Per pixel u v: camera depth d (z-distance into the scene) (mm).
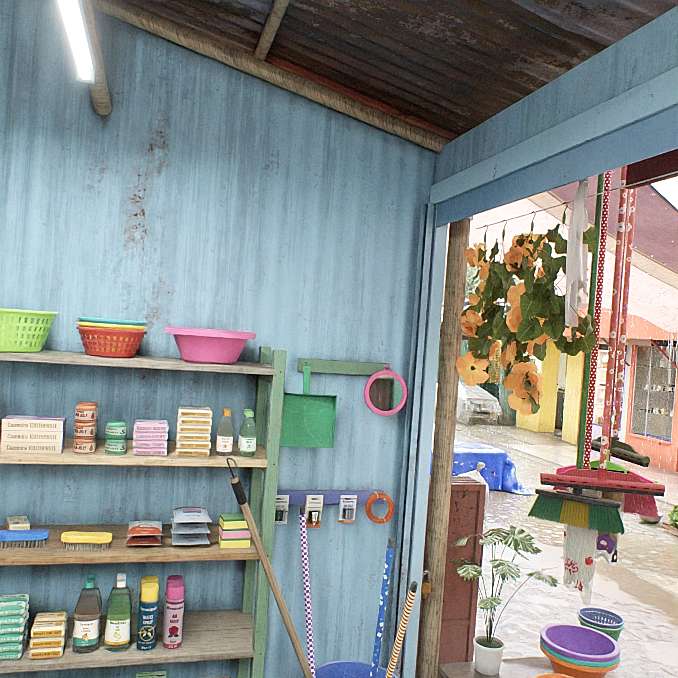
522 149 1989
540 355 2150
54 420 2024
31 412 2278
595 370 2387
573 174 1753
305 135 2503
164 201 2377
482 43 1979
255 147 2458
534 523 7144
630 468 10929
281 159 2479
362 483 2609
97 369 2326
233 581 2474
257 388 2440
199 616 2389
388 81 2394
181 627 2146
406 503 2599
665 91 1434
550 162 1861
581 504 2305
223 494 2461
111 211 2328
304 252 2522
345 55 2325
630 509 2472
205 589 2449
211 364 2119
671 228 3699
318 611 2575
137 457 2061
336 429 2570
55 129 2271
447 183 2494
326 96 2449
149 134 2354
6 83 2228
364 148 2569
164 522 2407
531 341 2256
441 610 2725
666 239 3863
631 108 1535
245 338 2182
